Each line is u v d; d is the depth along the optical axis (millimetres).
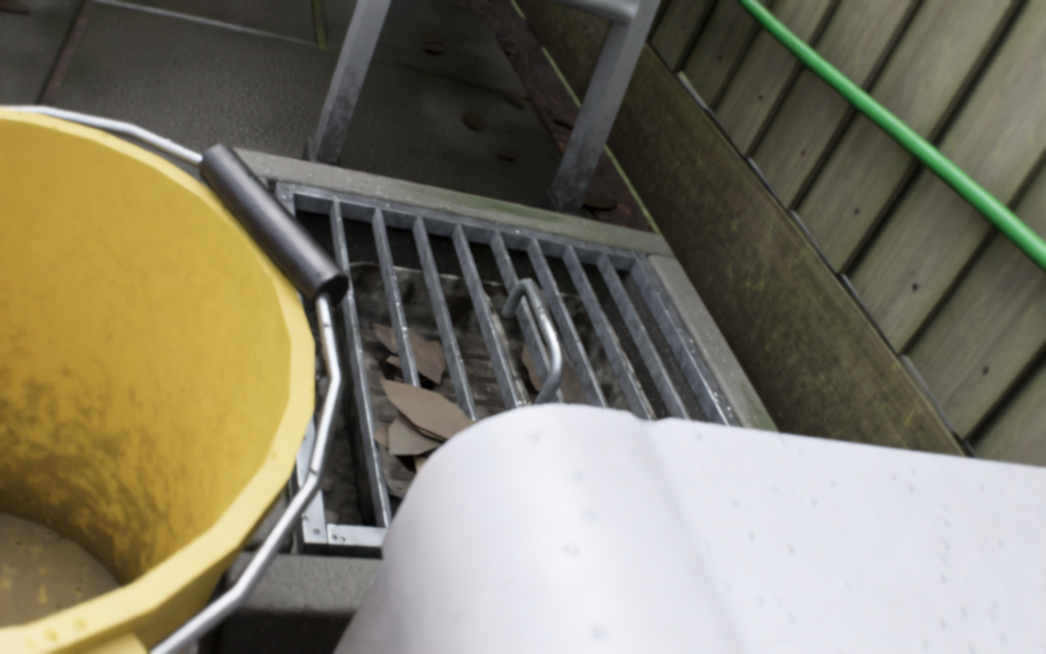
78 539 457
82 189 363
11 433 425
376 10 765
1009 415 601
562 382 681
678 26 1076
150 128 819
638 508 217
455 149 1023
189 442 381
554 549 203
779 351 831
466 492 223
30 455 433
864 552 242
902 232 720
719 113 986
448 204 710
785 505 244
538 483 217
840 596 222
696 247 977
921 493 281
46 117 351
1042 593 266
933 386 666
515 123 1148
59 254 377
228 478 344
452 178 965
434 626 216
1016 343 595
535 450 224
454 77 1198
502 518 213
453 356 570
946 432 640
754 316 872
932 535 264
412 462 474
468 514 219
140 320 384
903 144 691
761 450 260
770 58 905
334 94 807
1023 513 303
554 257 763
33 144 350
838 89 767
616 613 190
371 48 784
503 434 230
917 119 708
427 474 238
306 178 662
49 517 454
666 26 1109
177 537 396
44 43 869
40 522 457
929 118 694
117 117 813
